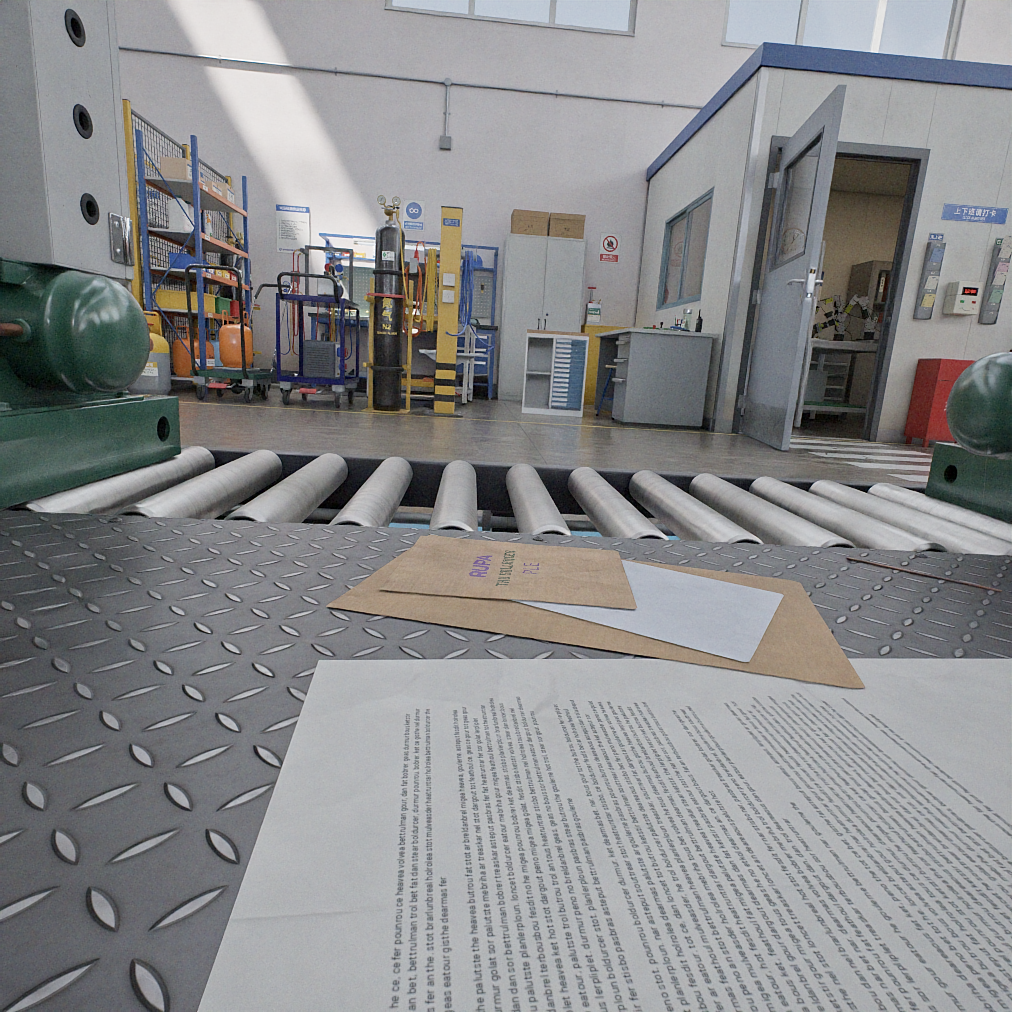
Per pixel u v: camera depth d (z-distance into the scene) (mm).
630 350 5015
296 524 672
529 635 434
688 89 7294
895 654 447
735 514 980
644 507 1099
